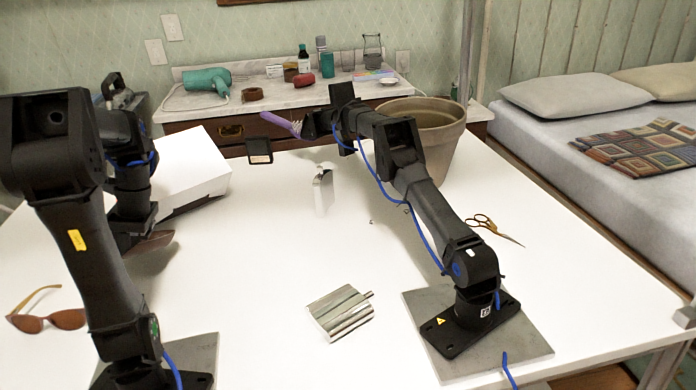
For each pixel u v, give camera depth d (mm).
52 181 457
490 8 2039
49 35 1791
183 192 990
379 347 700
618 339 688
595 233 936
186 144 1046
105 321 540
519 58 2275
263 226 1031
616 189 1426
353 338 719
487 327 692
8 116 460
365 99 1671
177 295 834
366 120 898
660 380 786
